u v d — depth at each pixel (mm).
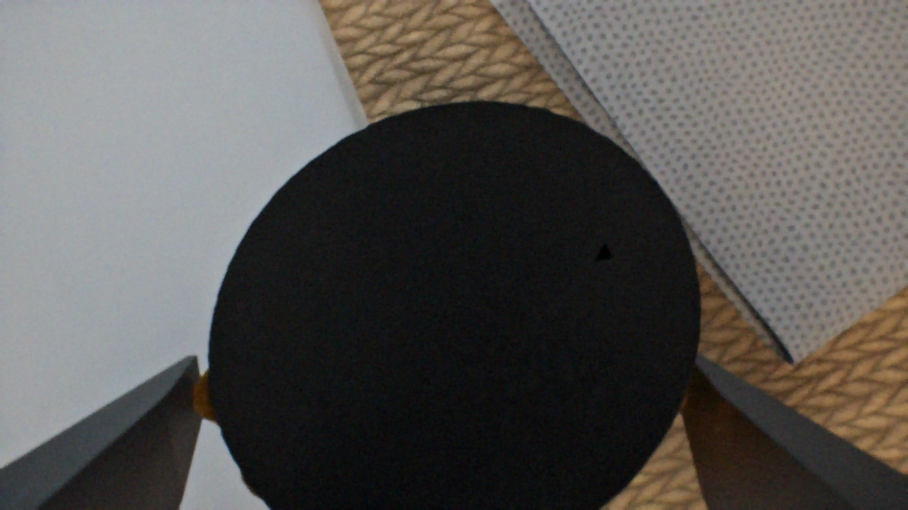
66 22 178
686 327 106
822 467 90
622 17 165
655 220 115
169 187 173
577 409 104
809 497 90
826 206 158
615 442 101
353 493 106
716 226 160
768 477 98
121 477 98
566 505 99
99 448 94
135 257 172
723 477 110
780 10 164
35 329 172
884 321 162
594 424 103
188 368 119
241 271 128
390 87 170
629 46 164
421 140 132
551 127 127
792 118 162
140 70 176
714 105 163
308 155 172
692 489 160
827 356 161
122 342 171
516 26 169
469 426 107
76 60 177
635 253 113
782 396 161
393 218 126
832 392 161
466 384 110
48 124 176
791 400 161
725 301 163
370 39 172
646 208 116
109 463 96
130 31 177
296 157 173
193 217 172
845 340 162
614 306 110
